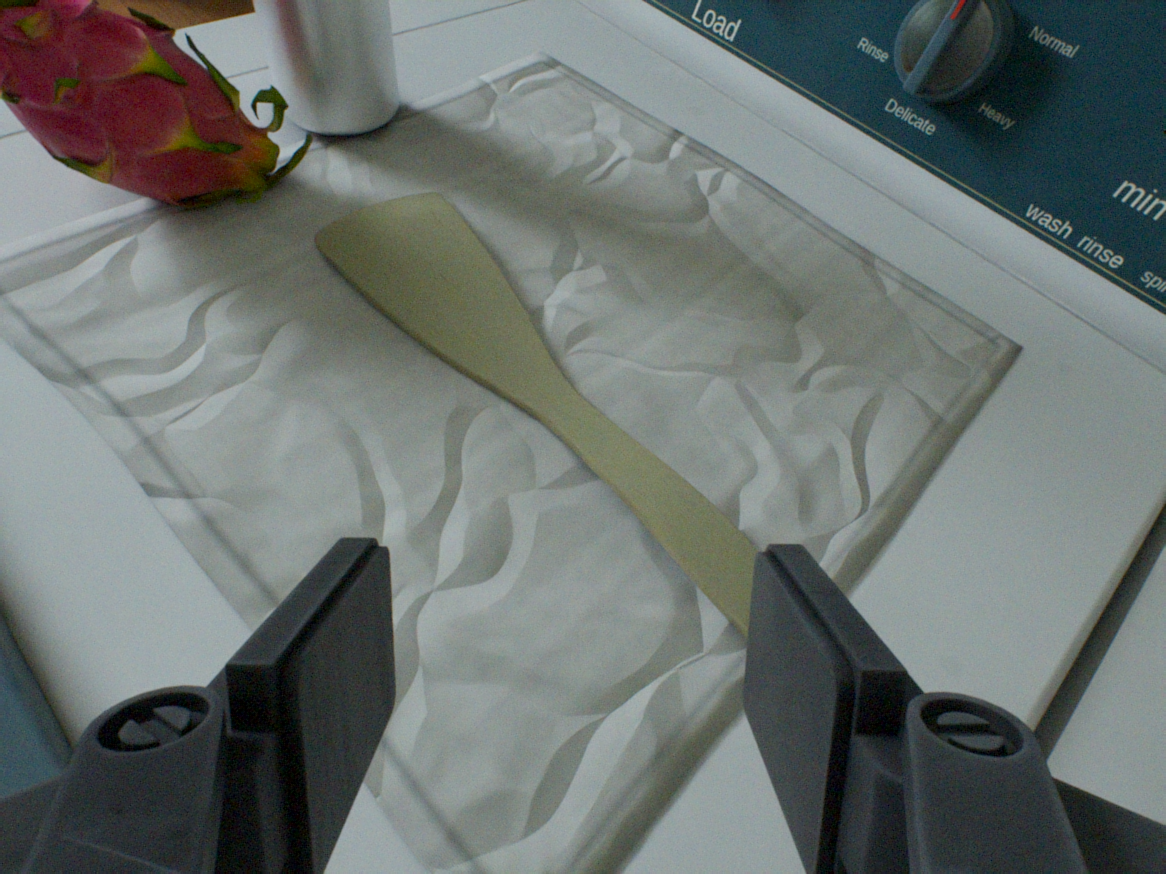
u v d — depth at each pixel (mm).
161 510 246
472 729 218
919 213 436
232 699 74
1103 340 377
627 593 252
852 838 77
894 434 315
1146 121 355
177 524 244
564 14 515
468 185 379
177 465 257
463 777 210
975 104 400
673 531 251
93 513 243
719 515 257
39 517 239
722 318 345
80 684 211
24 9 259
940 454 312
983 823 57
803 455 300
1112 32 353
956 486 303
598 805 210
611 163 409
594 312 335
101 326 289
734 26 476
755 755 226
